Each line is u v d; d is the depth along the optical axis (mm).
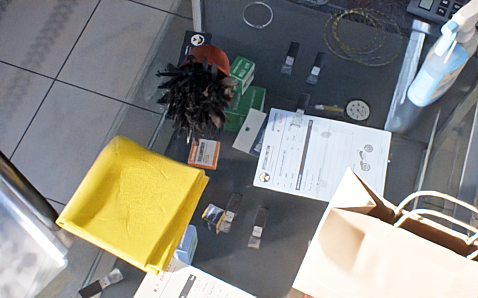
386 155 1012
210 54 987
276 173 992
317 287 841
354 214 661
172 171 970
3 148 1999
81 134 2027
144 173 967
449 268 690
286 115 1039
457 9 1123
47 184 1950
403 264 713
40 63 2138
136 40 2188
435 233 679
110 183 956
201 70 943
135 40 2188
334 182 989
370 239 711
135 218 936
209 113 968
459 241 669
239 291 912
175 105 946
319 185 987
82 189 945
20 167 1973
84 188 944
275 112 1041
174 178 963
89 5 2247
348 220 683
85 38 2186
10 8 2233
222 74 972
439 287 711
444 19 1115
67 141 2015
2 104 2067
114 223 930
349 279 744
